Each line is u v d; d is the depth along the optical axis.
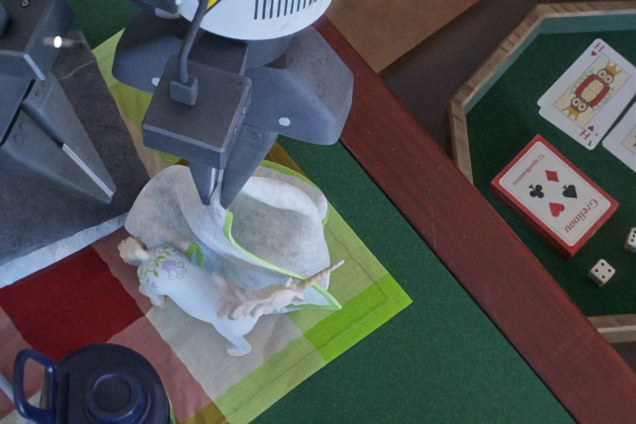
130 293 1.032
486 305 1.036
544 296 1.038
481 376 1.020
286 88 0.781
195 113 0.728
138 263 0.991
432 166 1.067
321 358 1.021
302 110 0.791
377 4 1.917
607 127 1.348
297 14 0.727
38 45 0.739
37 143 0.842
